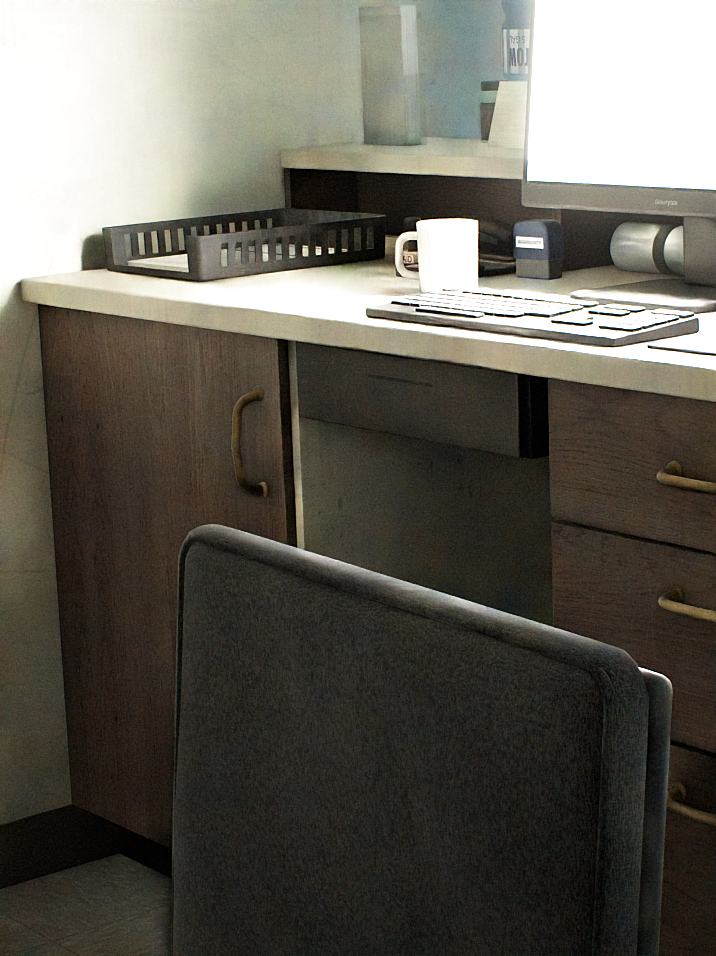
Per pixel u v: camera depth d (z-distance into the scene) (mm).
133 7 3450
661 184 2819
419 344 2688
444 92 3848
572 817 1147
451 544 3169
